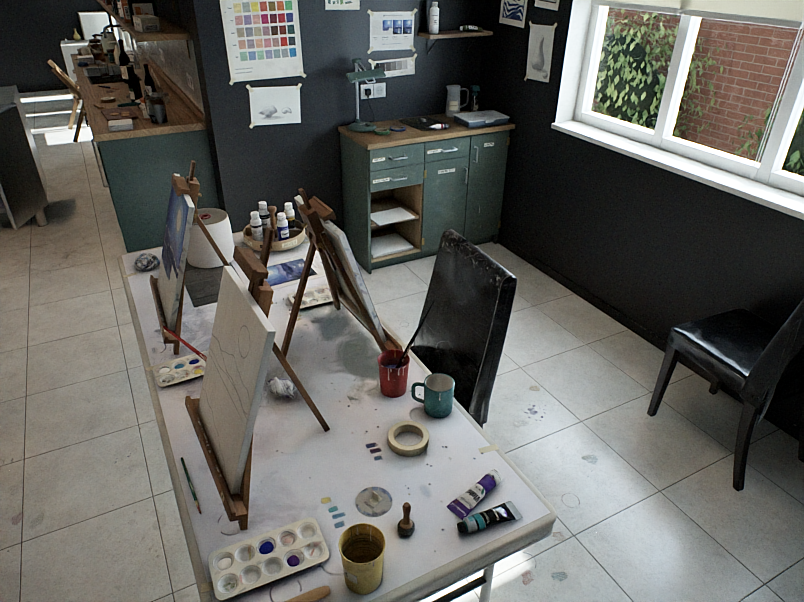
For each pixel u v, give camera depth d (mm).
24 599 1895
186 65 3582
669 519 2187
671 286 2960
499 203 4004
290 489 1361
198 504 1316
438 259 2116
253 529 1267
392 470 1414
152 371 1730
